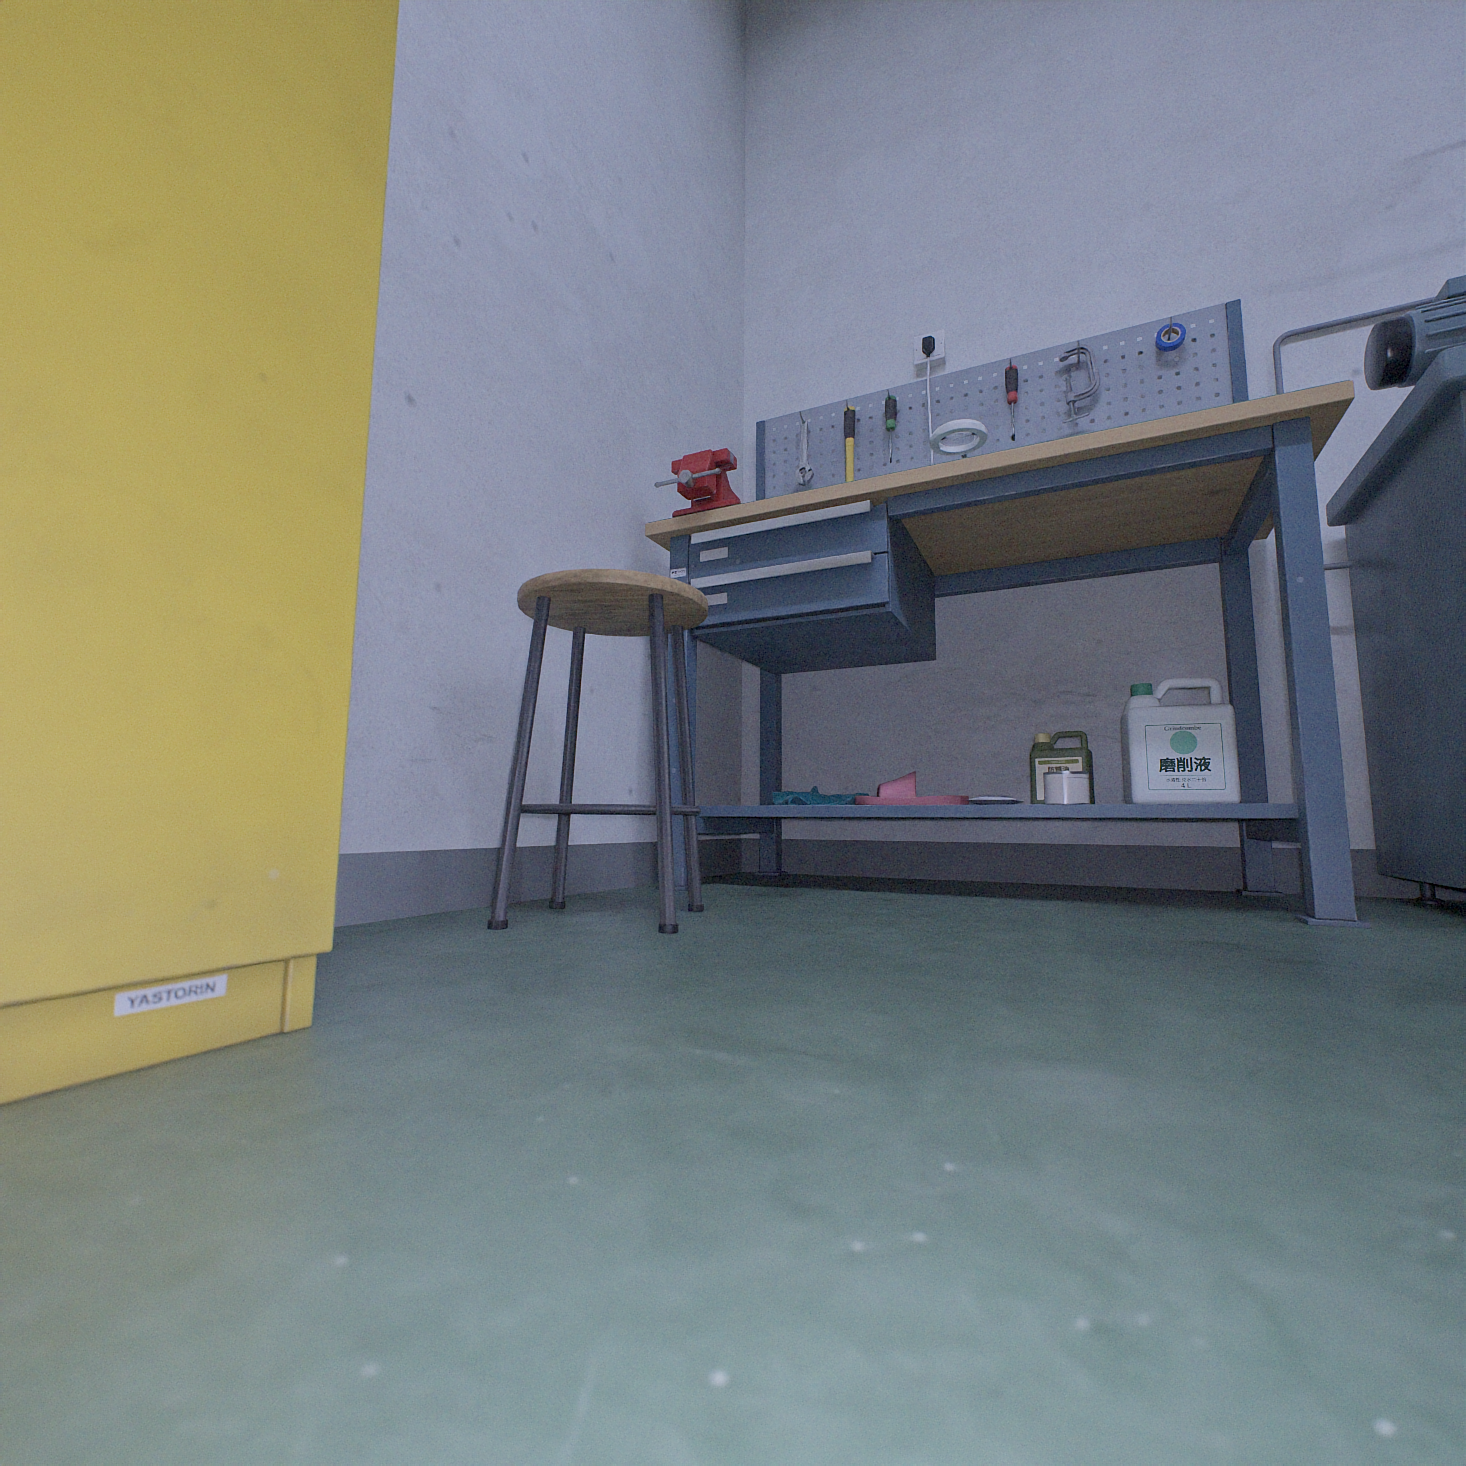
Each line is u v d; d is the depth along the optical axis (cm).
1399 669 134.1
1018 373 192.8
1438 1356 20.3
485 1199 28.3
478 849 123.9
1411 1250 25.4
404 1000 59.5
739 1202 28.3
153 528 42.5
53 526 38.3
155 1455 16.9
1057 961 78.5
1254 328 174.8
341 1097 38.6
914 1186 29.6
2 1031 37.4
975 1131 34.9
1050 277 197.3
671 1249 25.1
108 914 39.7
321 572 51.9
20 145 37.8
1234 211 179.5
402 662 112.3
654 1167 31.1
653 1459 16.8
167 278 43.8
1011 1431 17.7
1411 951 86.4
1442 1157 32.5
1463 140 161.1
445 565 120.9
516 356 138.9
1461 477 109.6
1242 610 161.9
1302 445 116.7
